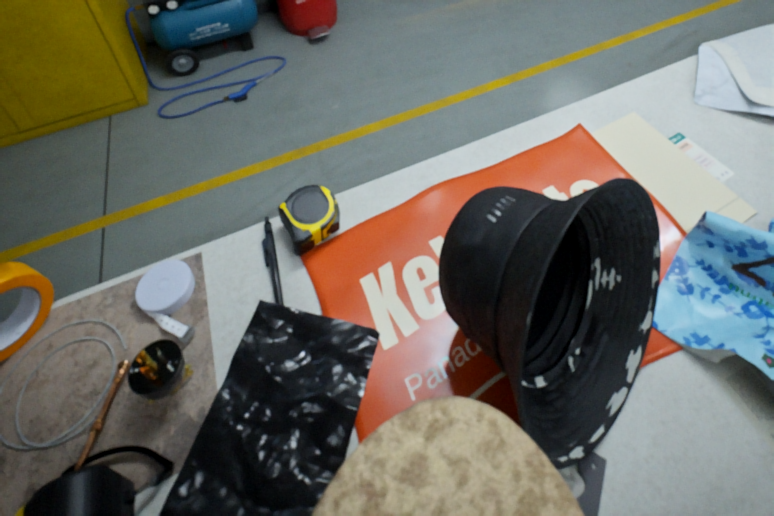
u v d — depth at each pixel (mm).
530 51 2511
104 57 2133
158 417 582
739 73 961
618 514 500
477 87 2324
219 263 730
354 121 2193
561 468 484
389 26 2733
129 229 1817
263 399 590
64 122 2211
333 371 606
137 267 1700
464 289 530
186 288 682
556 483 349
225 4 2420
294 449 551
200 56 2603
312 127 2176
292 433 563
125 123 2244
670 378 589
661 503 505
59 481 467
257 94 2356
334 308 670
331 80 2410
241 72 2487
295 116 2232
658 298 657
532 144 879
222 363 625
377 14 2828
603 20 2686
